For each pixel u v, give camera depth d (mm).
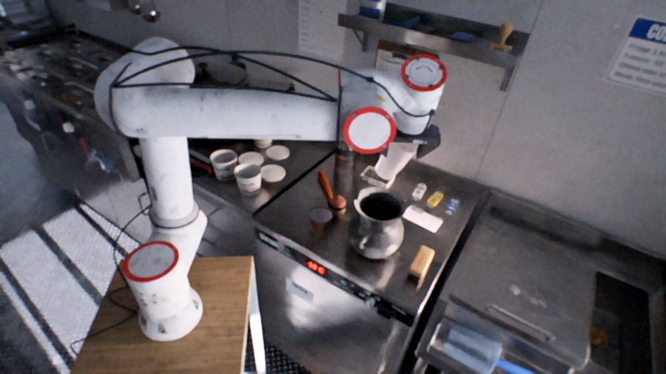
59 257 2103
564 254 1206
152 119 543
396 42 1257
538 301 1050
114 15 2075
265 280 1376
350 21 1121
